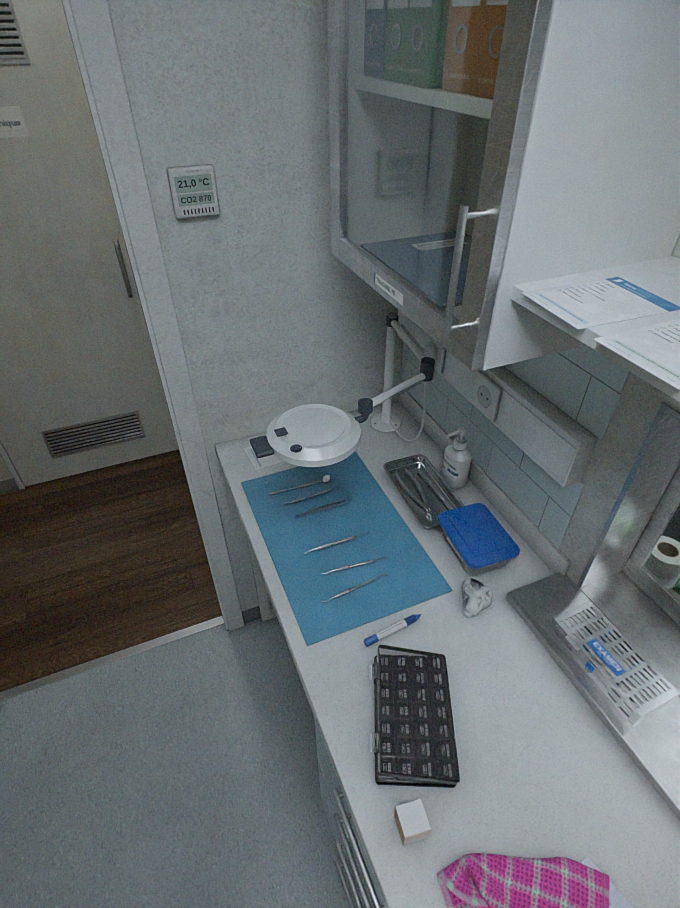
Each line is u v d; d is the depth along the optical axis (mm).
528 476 1157
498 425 1144
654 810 807
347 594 1106
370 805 812
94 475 2751
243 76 1016
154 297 1184
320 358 1473
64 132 1901
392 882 740
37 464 2629
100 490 2663
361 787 831
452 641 1026
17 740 1740
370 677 928
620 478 926
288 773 1663
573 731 896
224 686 1880
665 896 728
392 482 1378
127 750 1716
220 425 1475
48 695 1856
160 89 978
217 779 1650
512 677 970
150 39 931
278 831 1544
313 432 1060
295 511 1293
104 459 2761
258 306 1309
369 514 1285
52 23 1724
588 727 901
